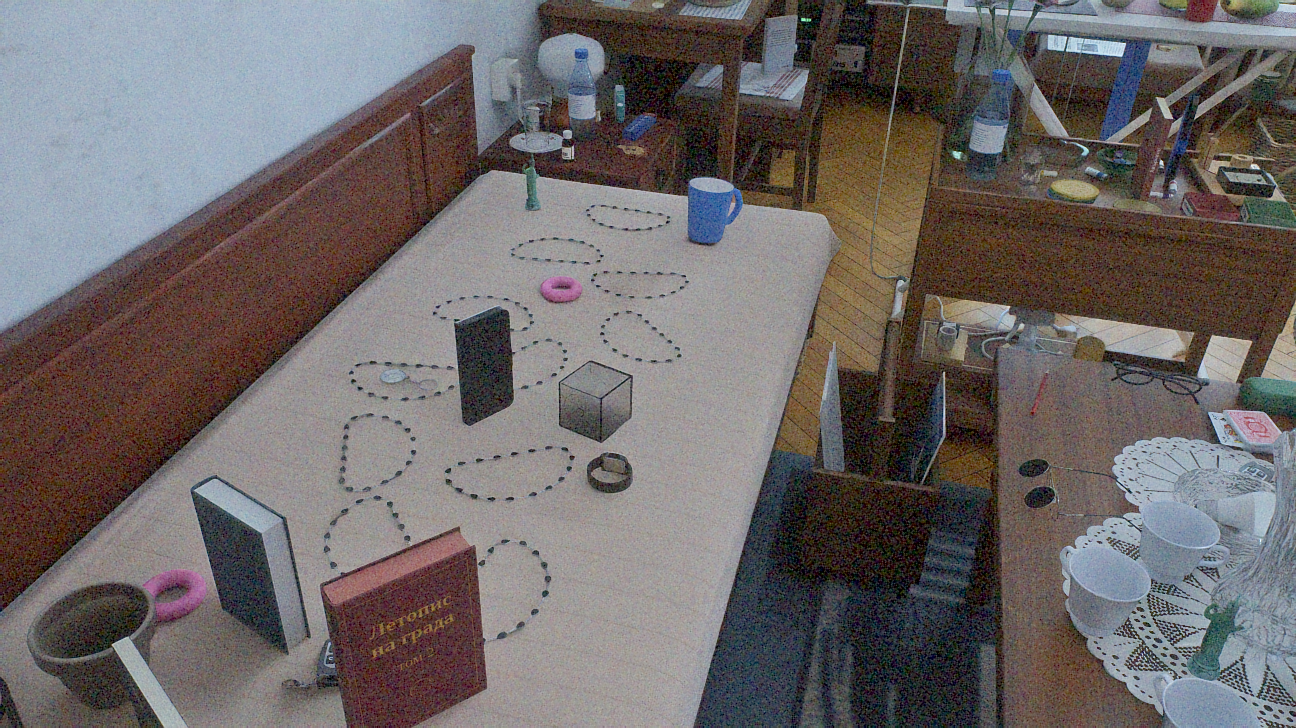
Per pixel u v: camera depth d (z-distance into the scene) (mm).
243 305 1608
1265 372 2674
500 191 2239
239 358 1621
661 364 1679
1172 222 1945
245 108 1614
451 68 2159
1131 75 2596
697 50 2652
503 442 1493
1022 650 1232
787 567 2015
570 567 1283
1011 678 1196
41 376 1238
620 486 1398
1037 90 2538
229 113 1579
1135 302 2047
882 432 1757
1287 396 1642
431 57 2186
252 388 1604
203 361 1536
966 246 2077
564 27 2708
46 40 1237
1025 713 1155
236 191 1570
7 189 1218
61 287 1319
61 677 1028
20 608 1204
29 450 1248
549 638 1186
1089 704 1169
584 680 1136
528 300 1845
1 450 1209
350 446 1476
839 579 1991
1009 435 1593
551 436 1508
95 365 1328
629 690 1127
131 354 1388
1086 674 1205
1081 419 1635
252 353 1652
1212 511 1386
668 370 1665
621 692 1124
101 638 1122
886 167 3786
